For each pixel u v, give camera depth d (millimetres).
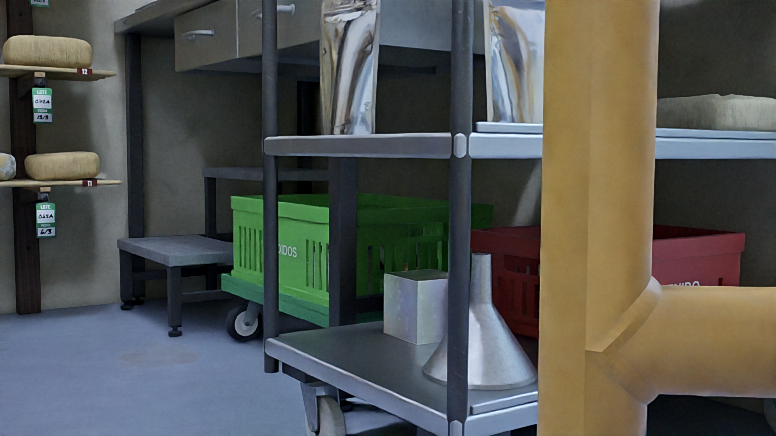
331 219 1555
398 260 1739
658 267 1318
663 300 580
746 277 1593
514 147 963
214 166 2823
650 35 560
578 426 580
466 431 955
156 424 1492
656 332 568
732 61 1597
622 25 550
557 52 571
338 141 1134
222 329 2285
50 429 1461
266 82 1318
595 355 570
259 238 2014
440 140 944
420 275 1364
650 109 567
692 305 575
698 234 1511
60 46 2251
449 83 2328
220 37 1963
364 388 1105
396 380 1107
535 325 1333
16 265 2461
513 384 1071
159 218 2729
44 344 2095
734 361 562
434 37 1676
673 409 1601
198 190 2797
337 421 1301
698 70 1661
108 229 2638
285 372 1352
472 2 912
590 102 557
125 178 2656
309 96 2924
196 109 2772
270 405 1608
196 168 2787
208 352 2025
